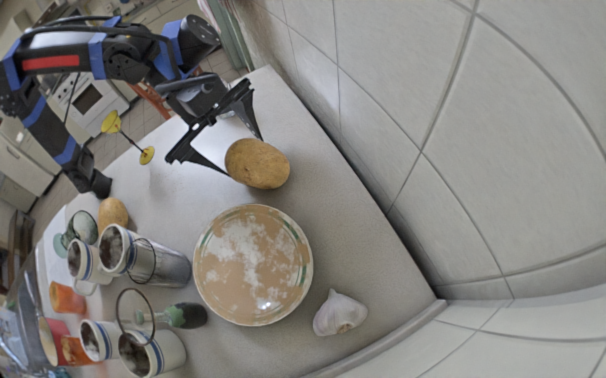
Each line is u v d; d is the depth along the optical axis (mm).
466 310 196
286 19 330
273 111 456
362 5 164
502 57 83
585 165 53
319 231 350
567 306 58
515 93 87
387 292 299
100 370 251
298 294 279
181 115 292
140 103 2008
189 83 183
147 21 1409
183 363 270
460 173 173
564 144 65
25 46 85
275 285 296
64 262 377
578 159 58
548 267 95
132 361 214
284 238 316
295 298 277
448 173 189
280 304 277
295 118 441
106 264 276
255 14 464
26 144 1185
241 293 296
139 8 1285
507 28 68
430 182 226
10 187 1242
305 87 453
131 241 296
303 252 301
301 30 309
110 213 341
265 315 272
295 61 417
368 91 249
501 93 97
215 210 385
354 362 239
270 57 575
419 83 166
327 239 343
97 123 1783
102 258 276
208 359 280
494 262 163
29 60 103
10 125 928
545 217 94
